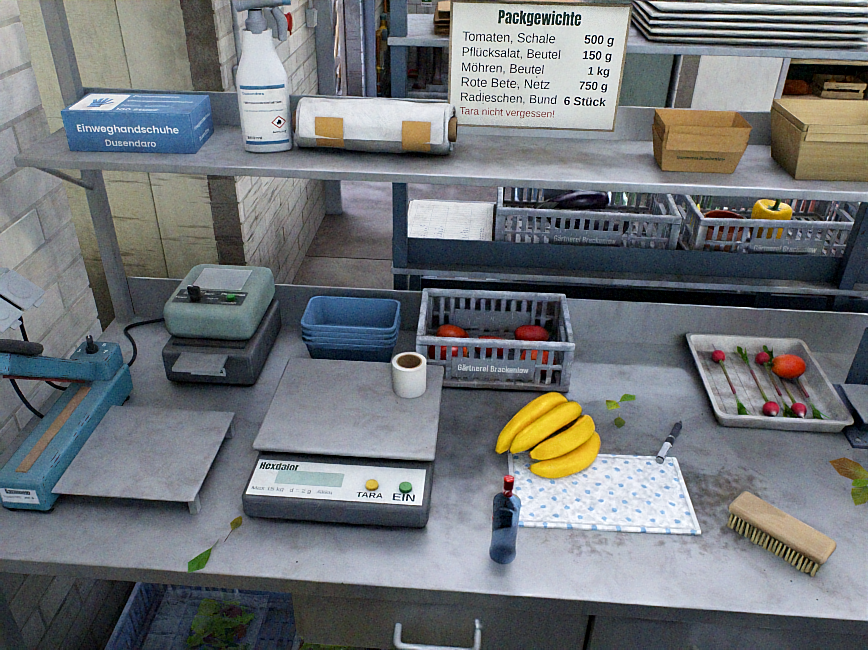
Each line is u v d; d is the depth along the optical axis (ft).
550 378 4.782
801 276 5.350
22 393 4.918
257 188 9.860
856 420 4.553
